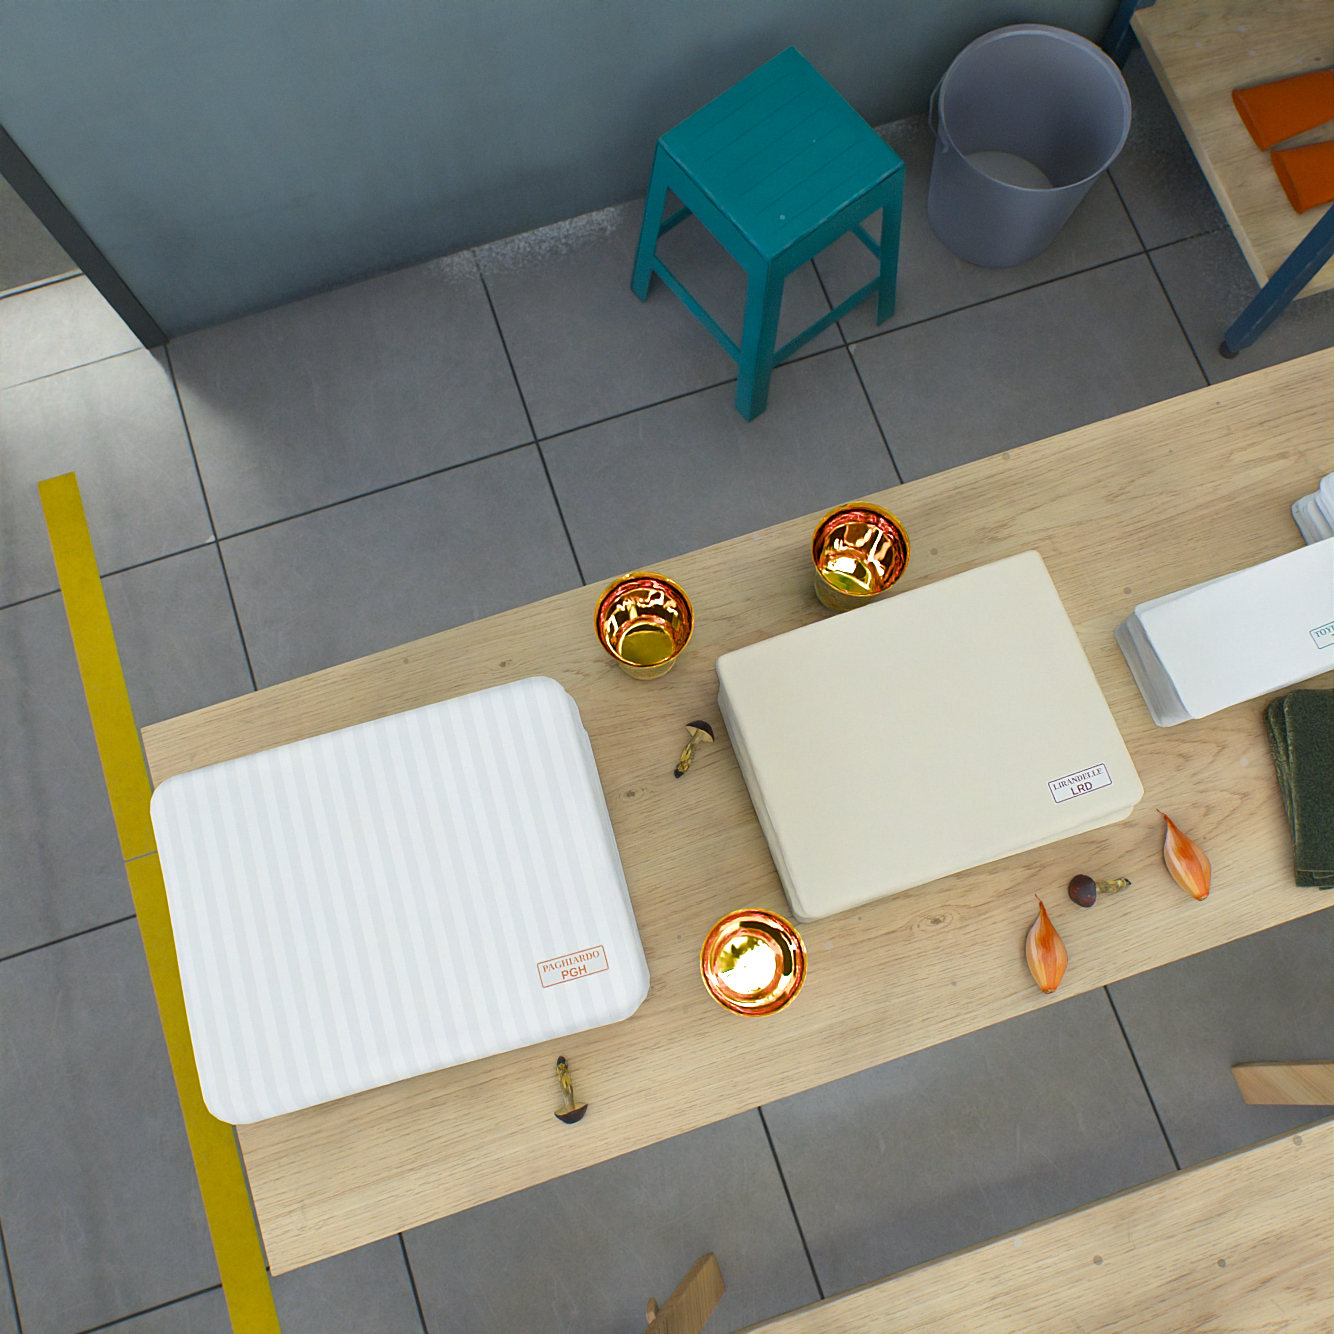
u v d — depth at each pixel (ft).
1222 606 4.502
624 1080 4.433
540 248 7.990
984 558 4.862
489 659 4.790
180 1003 6.940
